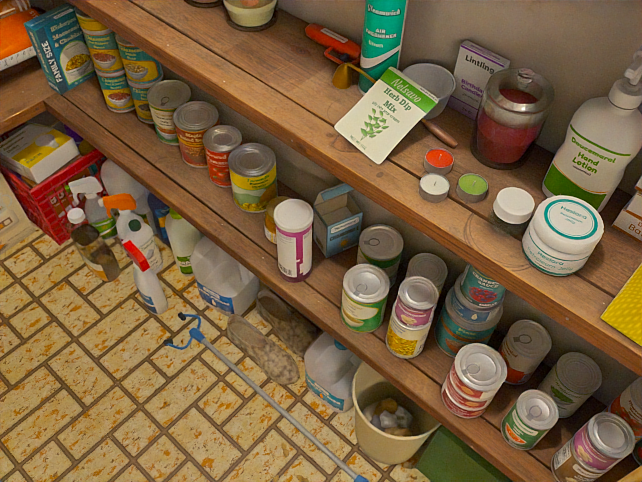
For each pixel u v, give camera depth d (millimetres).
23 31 1502
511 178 789
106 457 1511
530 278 691
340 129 831
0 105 1532
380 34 794
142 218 1866
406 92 808
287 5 1012
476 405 1010
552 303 680
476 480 1387
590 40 691
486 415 1059
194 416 1582
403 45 890
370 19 786
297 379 1637
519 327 1046
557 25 708
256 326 1753
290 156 1303
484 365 992
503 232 732
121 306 1782
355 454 1532
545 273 696
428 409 1081
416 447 1409
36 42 1446
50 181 1736
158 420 1573
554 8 698
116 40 1333
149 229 1721
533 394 981
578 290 682
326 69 922
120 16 995
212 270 1605
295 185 1365
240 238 1288
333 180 1244
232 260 1650
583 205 677
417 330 1036
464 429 1043
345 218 1237
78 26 1497
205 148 1305
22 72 1617
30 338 1709
